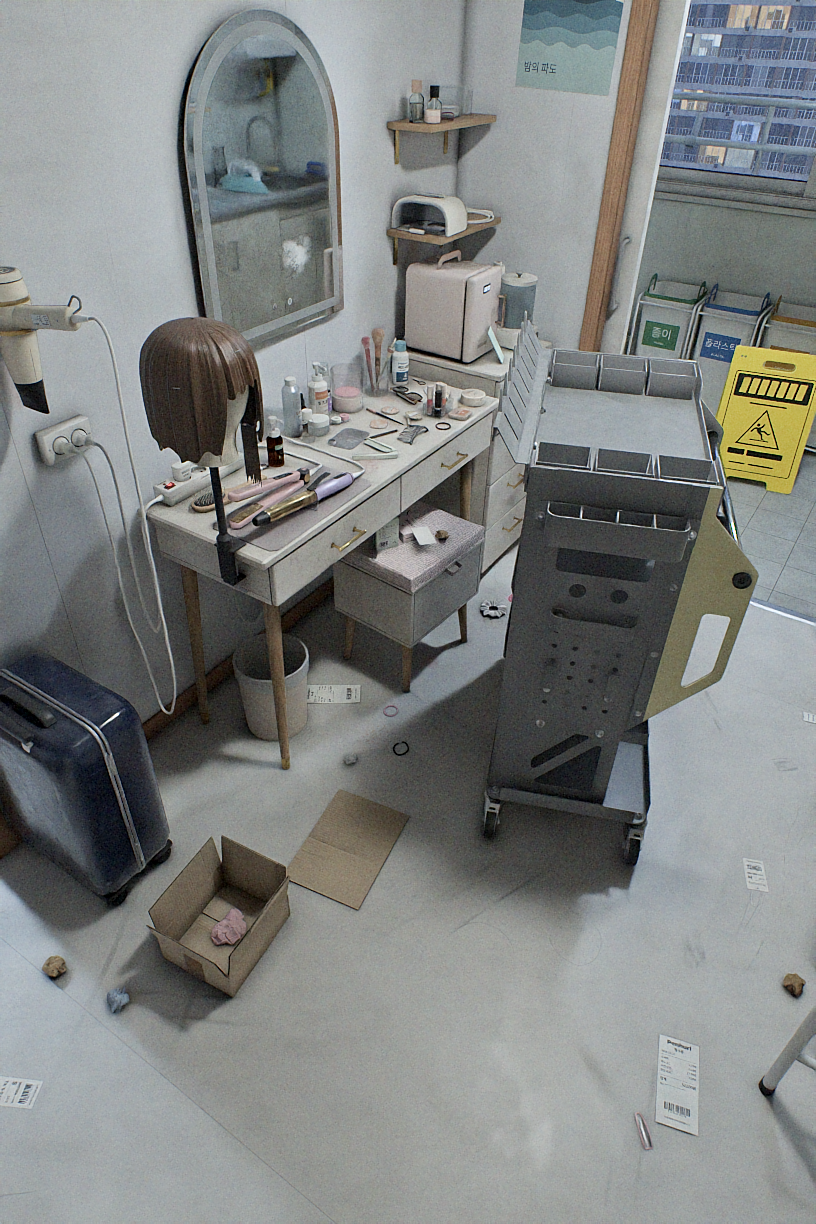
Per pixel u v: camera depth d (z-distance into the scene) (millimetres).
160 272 1750
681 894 1908
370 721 2347
